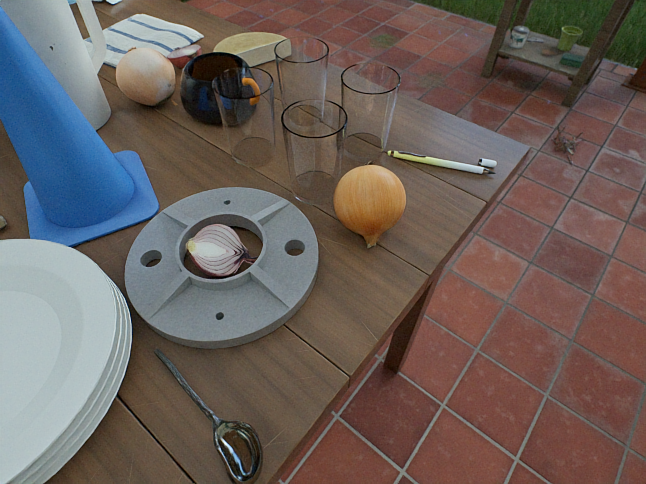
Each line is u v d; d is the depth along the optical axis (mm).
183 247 432
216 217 450
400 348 1020
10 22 349
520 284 1320
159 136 585
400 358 1054
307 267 421
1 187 517
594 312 1257
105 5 867
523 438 1030
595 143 1784
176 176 532
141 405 350
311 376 366
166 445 330
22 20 457
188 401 352
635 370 1143
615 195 1581
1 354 340
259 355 379
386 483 965
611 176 1649
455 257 1388
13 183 522
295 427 339
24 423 298
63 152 413
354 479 970
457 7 2572
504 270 1354
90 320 347
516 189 1599
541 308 1265
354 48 2319
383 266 443
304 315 405
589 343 1193
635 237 1448
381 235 471
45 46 486
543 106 1962
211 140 580
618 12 1628
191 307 390
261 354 379
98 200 459
